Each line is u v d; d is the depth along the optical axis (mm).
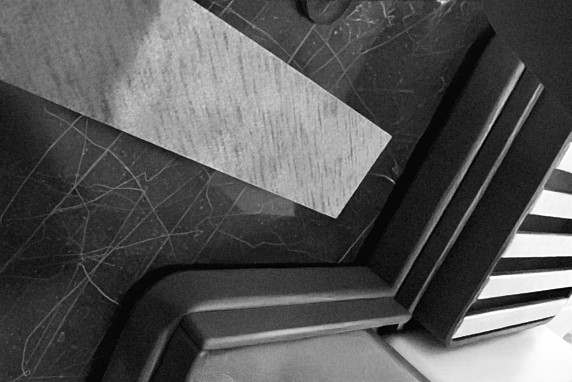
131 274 181
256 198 197
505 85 216
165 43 118
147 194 169
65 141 145
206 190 182
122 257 175
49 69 107
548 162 211
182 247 188
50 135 142
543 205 221
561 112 209
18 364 171
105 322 184
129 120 123
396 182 243
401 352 236
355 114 164
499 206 222
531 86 212
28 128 138
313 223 223
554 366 279
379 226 252
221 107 135
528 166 216
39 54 104
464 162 225
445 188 229
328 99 155
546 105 213
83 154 150
